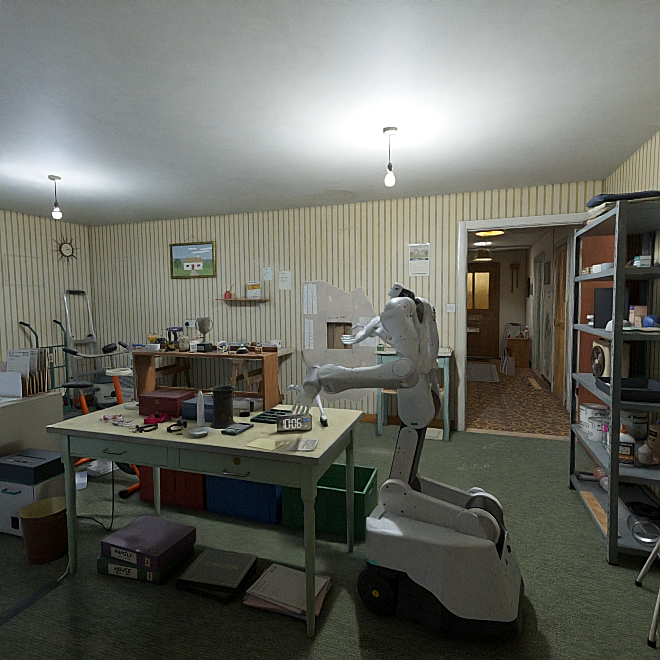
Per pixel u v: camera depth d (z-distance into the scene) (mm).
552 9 1529
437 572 1638
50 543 2161
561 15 1562
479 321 9286
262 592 1865
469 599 1608
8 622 1778
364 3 1478
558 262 5688
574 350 2886
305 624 1729
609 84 2069
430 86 2049
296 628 1709
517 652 1590
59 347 5260
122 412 2238
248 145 2786
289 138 2673
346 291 4526
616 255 2013
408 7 1502
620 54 1819
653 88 2121
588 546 2255
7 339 4684
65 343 5063
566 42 1724
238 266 4941
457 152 2966
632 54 1822
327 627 1712
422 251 4233
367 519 1830
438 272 4200
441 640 1644
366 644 1627
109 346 3072
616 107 2318
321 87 2044
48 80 1974
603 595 1890
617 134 2699
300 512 2426
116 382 3095
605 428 2416
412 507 1827
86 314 5616
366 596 1787
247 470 1710
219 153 2931
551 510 2632
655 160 2690
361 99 2169
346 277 4516
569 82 2040
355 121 2432
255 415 2141
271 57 1792
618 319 2023
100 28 1605
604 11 1548
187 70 1888
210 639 1662
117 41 1682
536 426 4345
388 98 2163
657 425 2246
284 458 1602
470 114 2364
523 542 2291
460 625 1602
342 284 4536
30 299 4917
